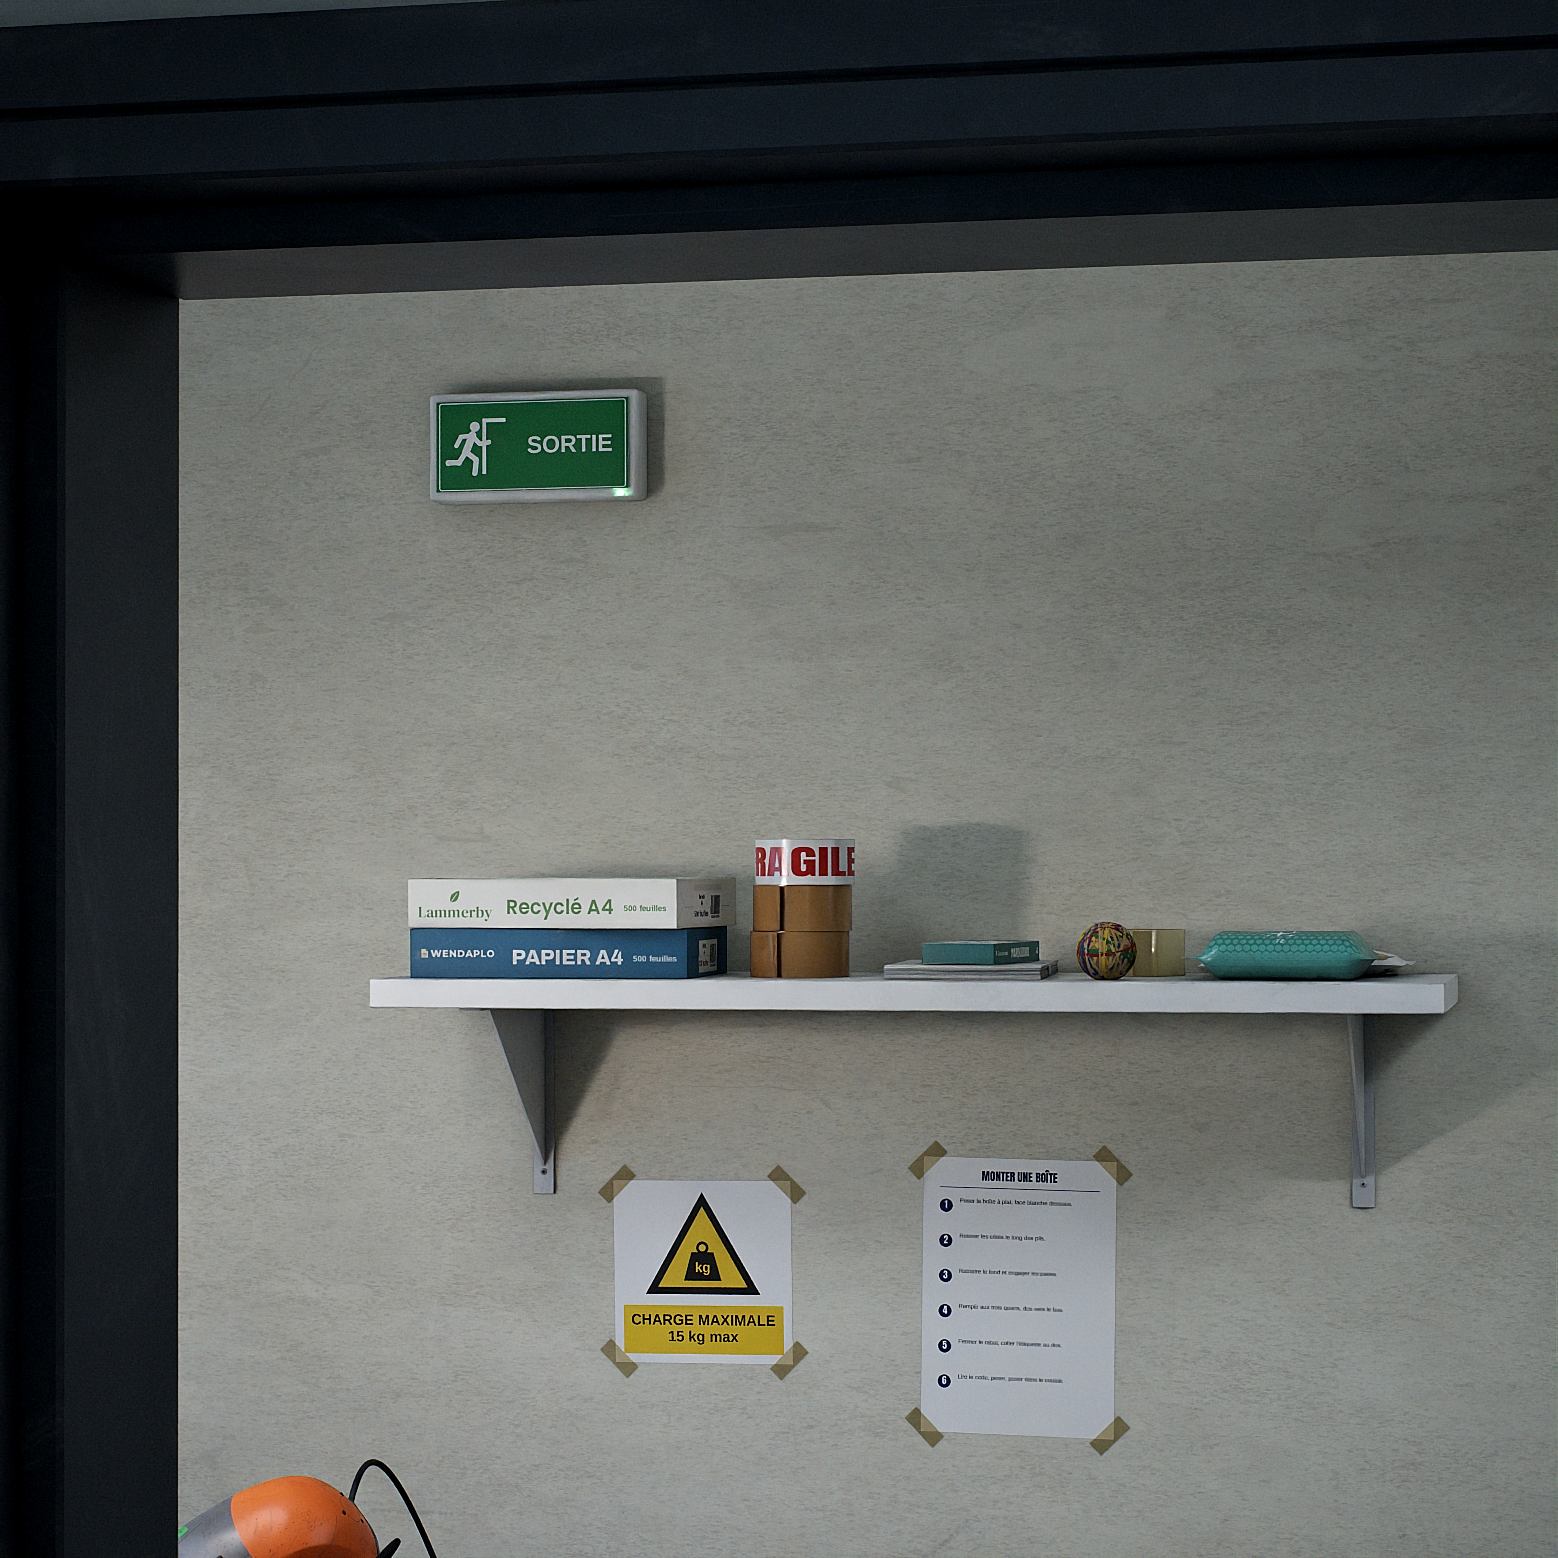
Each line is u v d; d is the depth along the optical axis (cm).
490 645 426.3
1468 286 403.9
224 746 432.8
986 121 107.4
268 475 432.4
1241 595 408.4
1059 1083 411.5
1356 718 405.5
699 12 109.3
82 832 119.3
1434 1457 402.0
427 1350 426.1
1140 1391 408.9
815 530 418.6
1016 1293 411.9
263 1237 430.6
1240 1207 407.0
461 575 427.2
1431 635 404.0
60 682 118.0
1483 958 402.1
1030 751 412.9
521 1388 423.7
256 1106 431.1
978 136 107.5
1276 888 406.9
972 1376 412.7
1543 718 401.3
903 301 417.0
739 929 419.5
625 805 422.5
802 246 116.7
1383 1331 403.5
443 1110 426.3
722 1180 419.3
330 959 429.6
